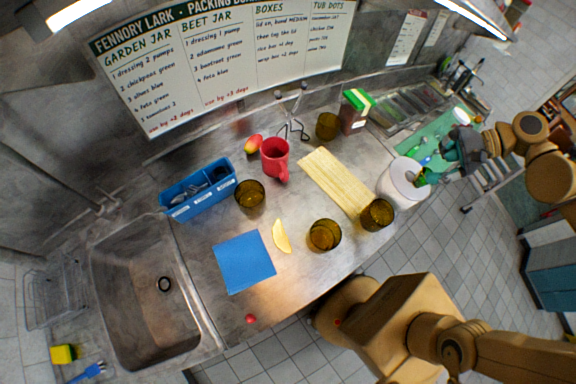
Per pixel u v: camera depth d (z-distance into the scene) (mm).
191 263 452
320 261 465
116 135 361
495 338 181
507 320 936
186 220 494
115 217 477
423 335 353
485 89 1208
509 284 1103
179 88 371
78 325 330
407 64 793
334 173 574
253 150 581
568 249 669
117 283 498
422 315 424
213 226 500
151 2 200
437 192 1597
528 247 1199
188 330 527
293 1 321
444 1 175
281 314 405
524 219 1443
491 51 952
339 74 634
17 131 173
